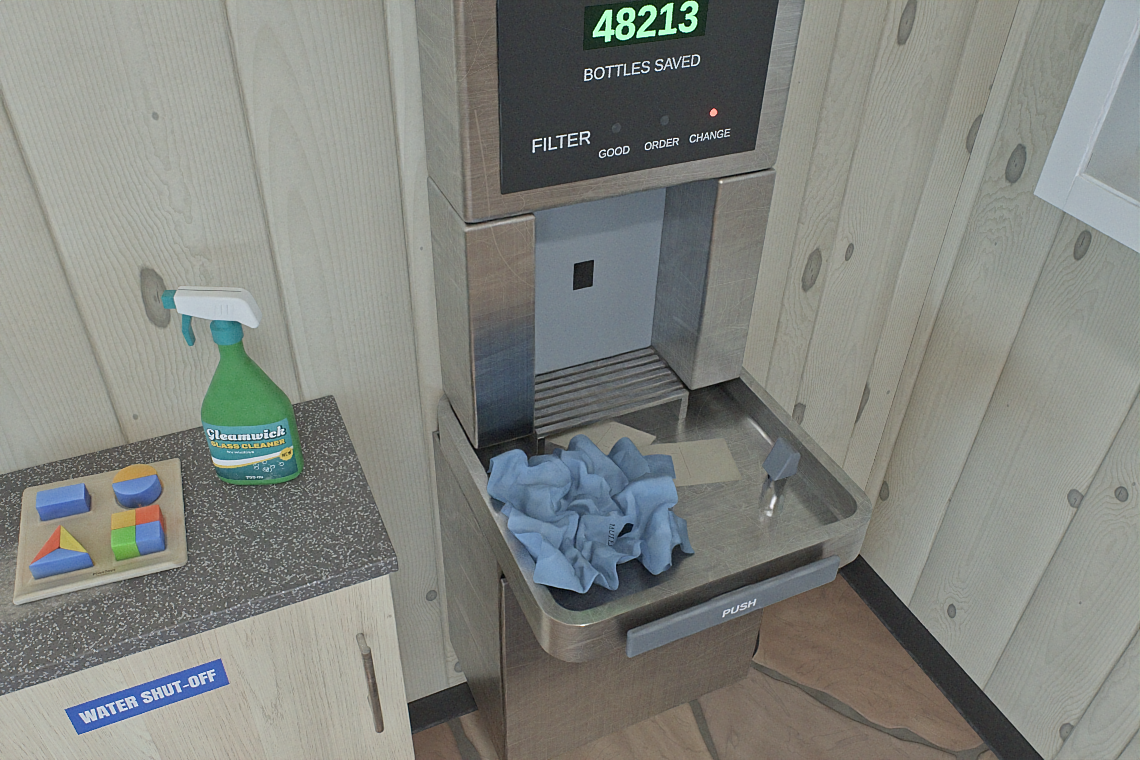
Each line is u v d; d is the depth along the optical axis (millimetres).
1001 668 1788
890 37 1345
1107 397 1430
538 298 1319
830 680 1976
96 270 1057
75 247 1032
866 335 1730
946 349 1721
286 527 1094
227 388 1058
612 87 1023
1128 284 1353
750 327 1581
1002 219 1533
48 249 1021
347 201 1137
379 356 1291
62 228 1015
